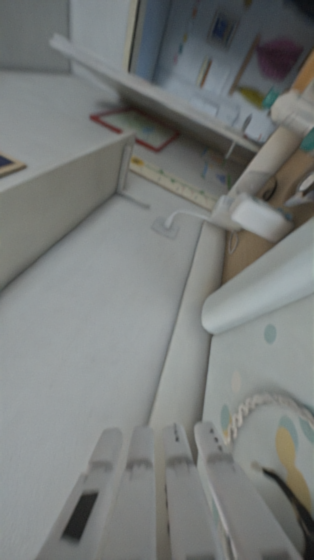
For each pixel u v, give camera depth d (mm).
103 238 535
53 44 795
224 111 2907
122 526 57
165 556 223
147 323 420
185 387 344
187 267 574
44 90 1106
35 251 402
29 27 1108
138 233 597
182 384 346
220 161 1379
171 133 1386
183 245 633
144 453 91
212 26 2365
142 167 872
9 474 236
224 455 88
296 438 164
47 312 367
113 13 1211
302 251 214
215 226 737
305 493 142
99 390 318
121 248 534
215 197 931
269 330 252
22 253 366
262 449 186
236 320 315
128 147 569
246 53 2432
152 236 610
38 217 358
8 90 942
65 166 359
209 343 415
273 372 216
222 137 930
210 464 87
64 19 1269
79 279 432
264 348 245
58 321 363
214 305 357
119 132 1056
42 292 387
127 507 63
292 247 232
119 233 568
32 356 317
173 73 2793
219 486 70
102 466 87
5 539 209
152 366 368
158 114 1425
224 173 1239
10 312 346
